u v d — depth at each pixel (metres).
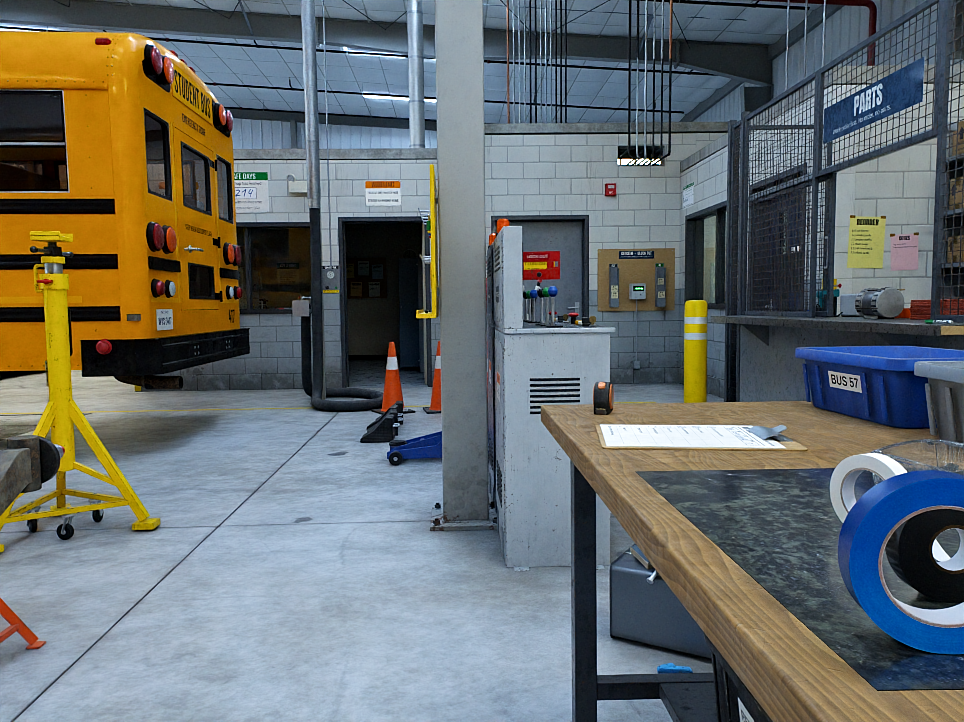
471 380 3.505
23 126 7.192
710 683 1.686
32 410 7.910
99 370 5.076
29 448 2.505
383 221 9.558
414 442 5.007
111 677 2.164
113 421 7.053
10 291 5.033
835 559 0.683
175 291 5.567
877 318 3.948
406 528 3.539
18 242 5.013
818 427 1.392
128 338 5.085
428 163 9.463
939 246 3.356
